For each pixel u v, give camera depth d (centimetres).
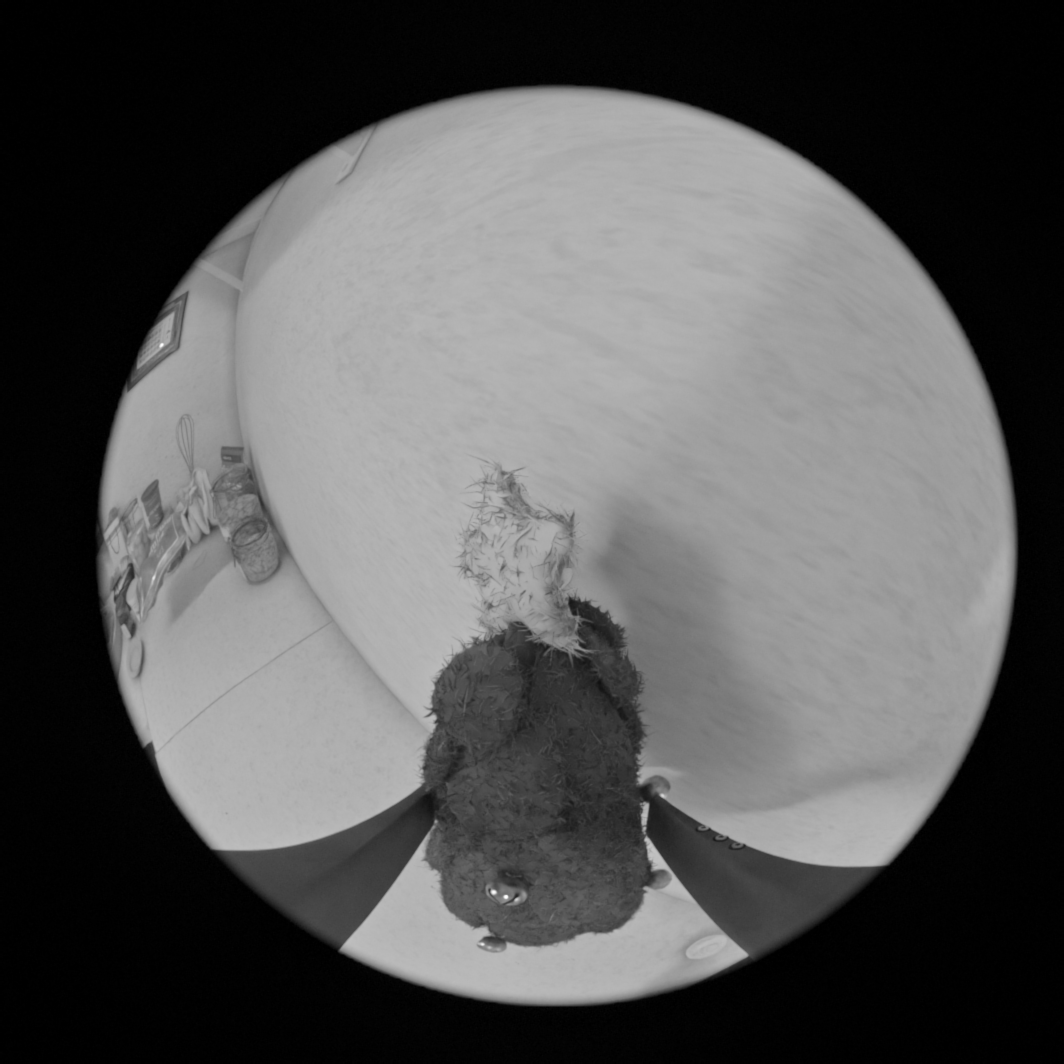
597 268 6.6
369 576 25.3
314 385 19.1
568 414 9.0
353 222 10.3
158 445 44.8
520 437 10.3
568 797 6.1
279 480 40.0
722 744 10.5
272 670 40.6
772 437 6.2
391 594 23.5
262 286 24.6
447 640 20.4
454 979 10.2
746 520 7.3
